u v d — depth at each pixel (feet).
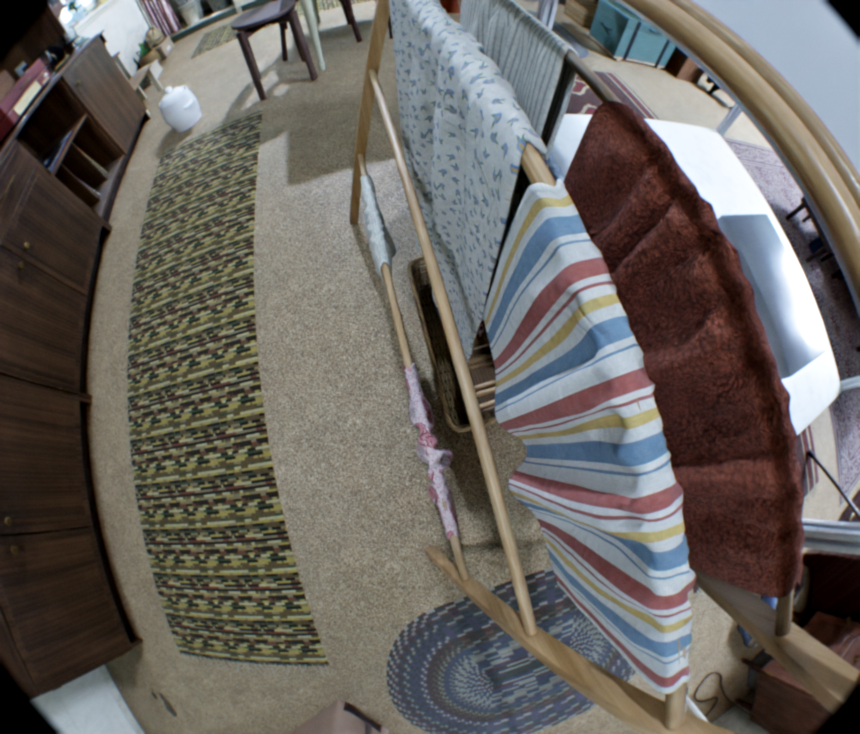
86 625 1.603
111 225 3.710
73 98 2.131
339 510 2.883
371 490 2.934
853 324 3.472
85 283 3.068
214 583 2.619
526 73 1.084
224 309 3.318
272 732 2.134
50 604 1.287
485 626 2.607
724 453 0.686
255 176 3.784
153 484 2.840
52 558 1.614
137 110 3.842
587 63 4.660
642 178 0.731
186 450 2.950
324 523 2.849
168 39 5.046
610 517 0.608
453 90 0.871
